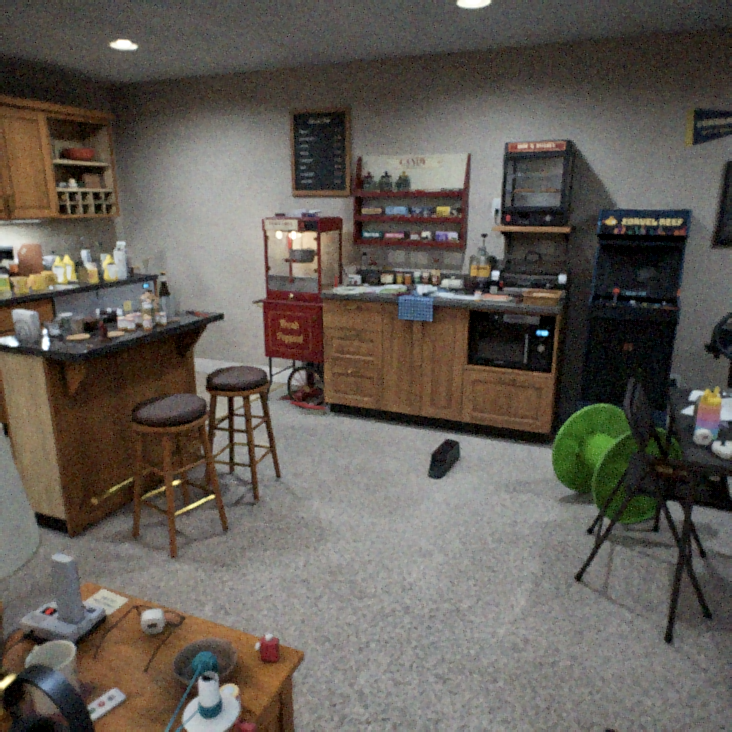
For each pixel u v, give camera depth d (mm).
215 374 3108
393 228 4458
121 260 4754
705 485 2335
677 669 2036
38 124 4247
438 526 2920
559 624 2250
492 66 3933
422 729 1805
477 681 1984
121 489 2878
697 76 3516
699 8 3084
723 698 1919
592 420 3142
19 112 4107
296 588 2456
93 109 5043
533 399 3765
